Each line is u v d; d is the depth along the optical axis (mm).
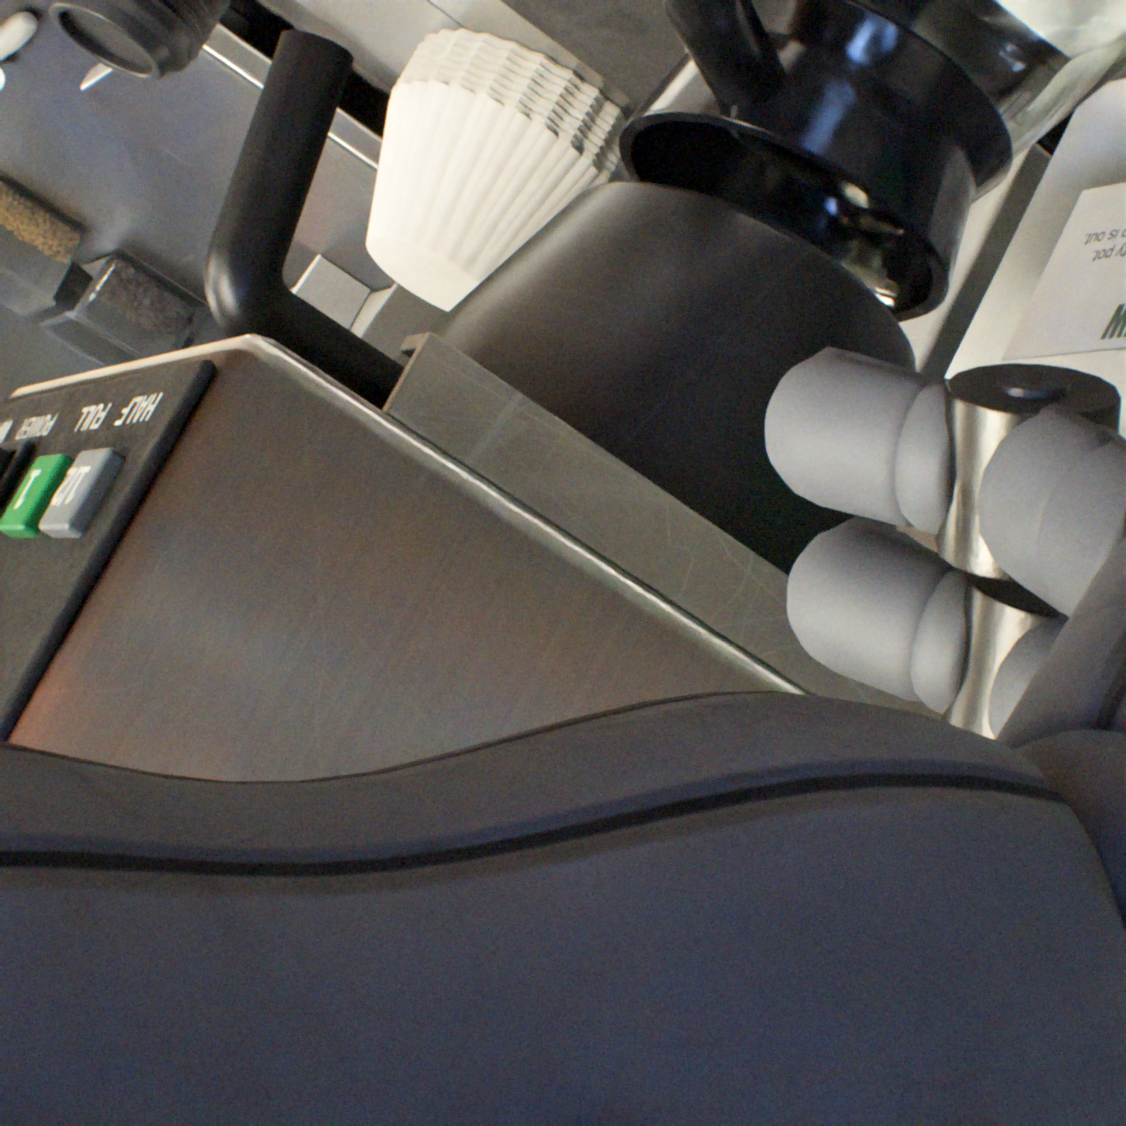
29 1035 76
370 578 556
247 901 83
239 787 90
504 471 579
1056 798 102
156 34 1237
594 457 590
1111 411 157
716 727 97
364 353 668
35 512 588
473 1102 83
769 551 636
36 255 2185
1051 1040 96
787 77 695
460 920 86
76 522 550
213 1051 79
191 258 1969
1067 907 98
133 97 1550
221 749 541
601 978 87
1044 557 149
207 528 539
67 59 1655
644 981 87
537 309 664
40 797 83
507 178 1271
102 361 2214
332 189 1528
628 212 683
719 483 635
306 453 549
